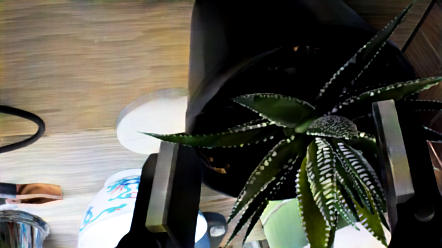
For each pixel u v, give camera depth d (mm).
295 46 158
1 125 358
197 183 166
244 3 177
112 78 352
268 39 152
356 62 154
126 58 339
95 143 410
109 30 314
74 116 374
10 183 422
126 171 454
